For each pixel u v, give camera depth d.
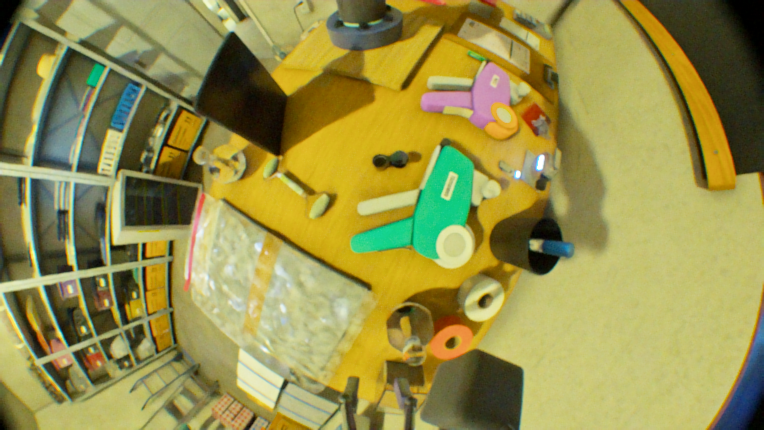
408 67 0.245
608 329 0.072
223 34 0.759
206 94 0.105
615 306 0.075
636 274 0.060
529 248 0.191
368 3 0.153
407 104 0.266
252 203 0.290
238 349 1.276
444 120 0.262
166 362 1.048
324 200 0.263
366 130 0.272
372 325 0.281
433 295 0.272
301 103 0.279
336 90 0.273
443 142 0.233
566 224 0.200
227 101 0.139
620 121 0.084
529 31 0.221
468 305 0.235
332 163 0.277
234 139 0.292
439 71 0.258
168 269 1.349
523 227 0.182
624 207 0.091
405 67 0.246
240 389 1.324
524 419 0.097
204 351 1.347
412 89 0.264
